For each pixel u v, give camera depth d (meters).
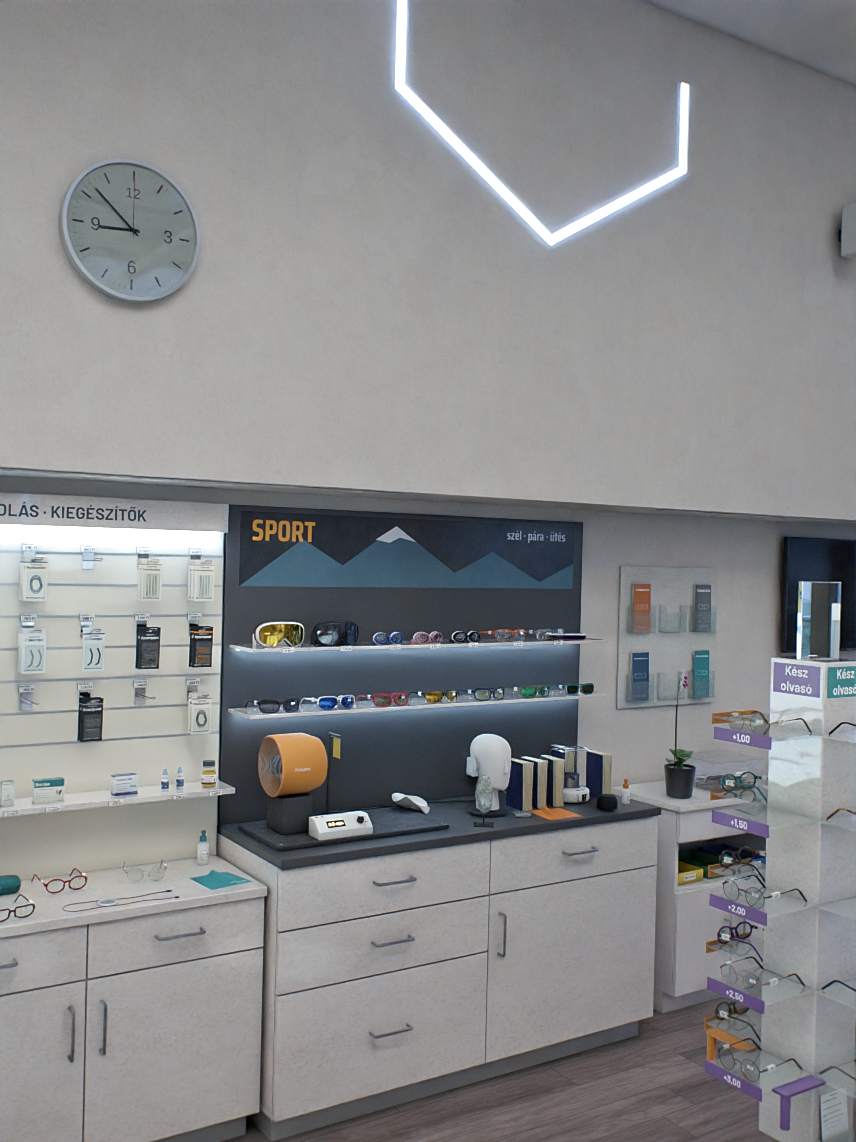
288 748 3.588
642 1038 4.259
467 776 4.339
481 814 3.992
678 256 4.384
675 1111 3.696
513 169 3.934
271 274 3.433
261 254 3.413
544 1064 4.018
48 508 3.409
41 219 3.055
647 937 4.222
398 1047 3.619
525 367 3.980
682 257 4.397
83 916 3.120
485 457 3.891
